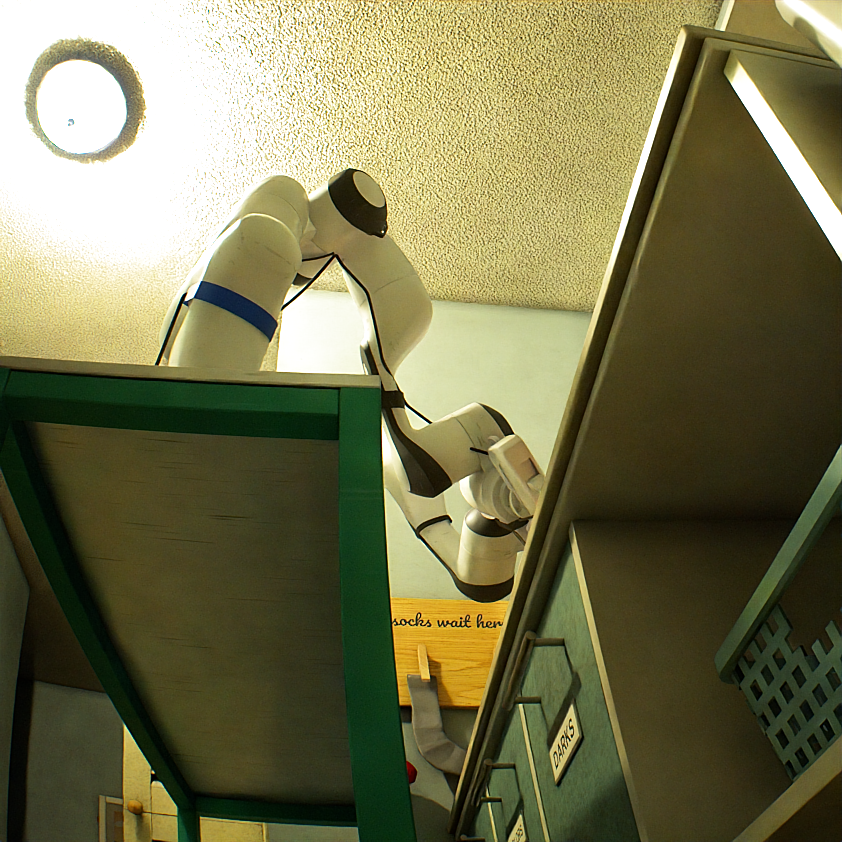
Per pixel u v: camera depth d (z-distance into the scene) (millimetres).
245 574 905
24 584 2994
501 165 2429
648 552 871
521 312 2706
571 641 853
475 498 1403
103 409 691
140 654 971
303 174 2308
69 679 3518
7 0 1784
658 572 855
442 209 2469
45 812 2949
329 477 839
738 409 833
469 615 1832
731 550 900
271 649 1001
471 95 2288
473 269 2608
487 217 2516
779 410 846
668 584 846
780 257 737
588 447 822
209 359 942
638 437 828
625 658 766
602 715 751
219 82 2095
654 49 2320
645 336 757
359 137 2284
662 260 714
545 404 2431
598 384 782
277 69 2117
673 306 744
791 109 559
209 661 999
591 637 794
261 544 880
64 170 2107
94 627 878
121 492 797
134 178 2183
